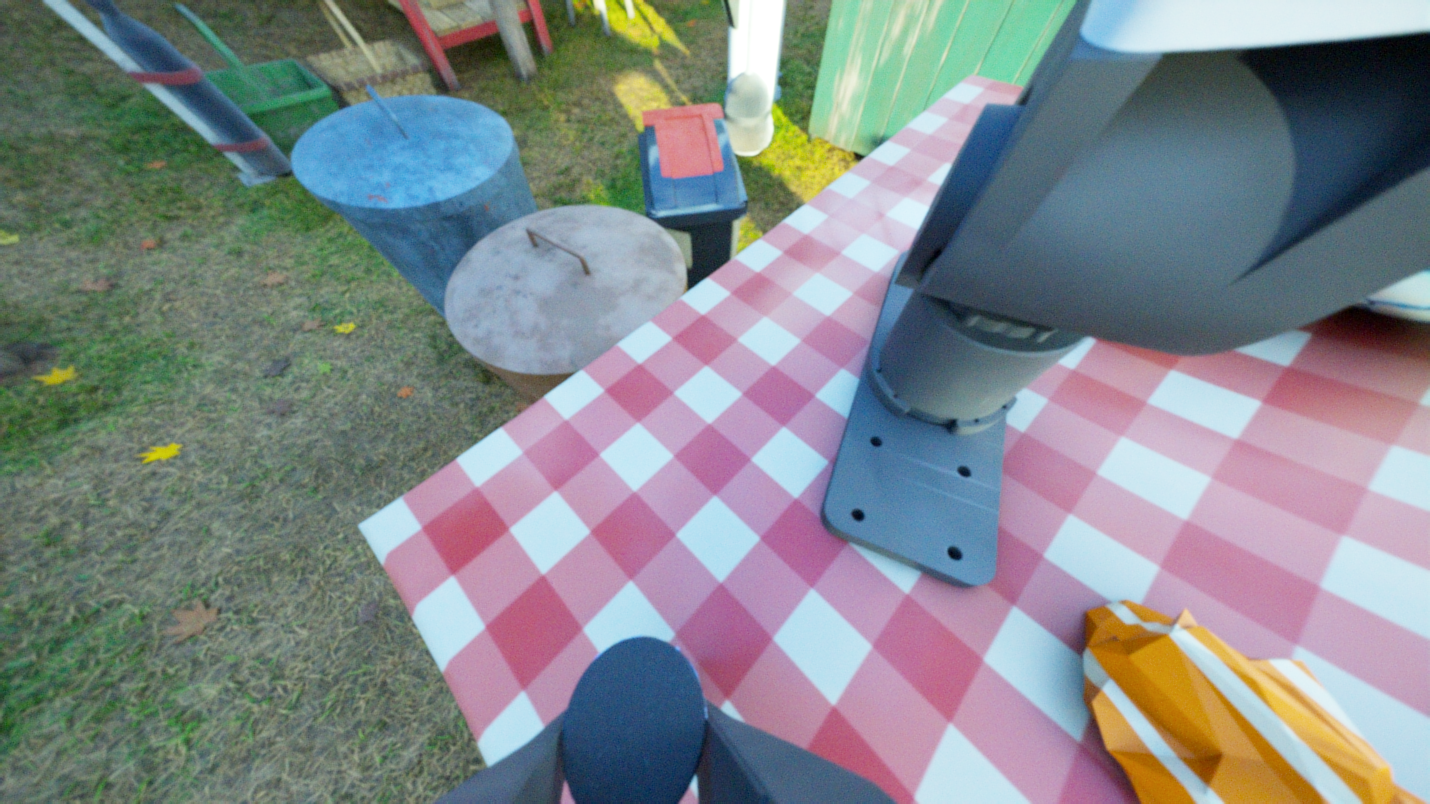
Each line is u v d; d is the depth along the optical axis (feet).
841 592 0.575
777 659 0.538
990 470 0.623
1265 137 0.289
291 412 4.288
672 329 0.832
